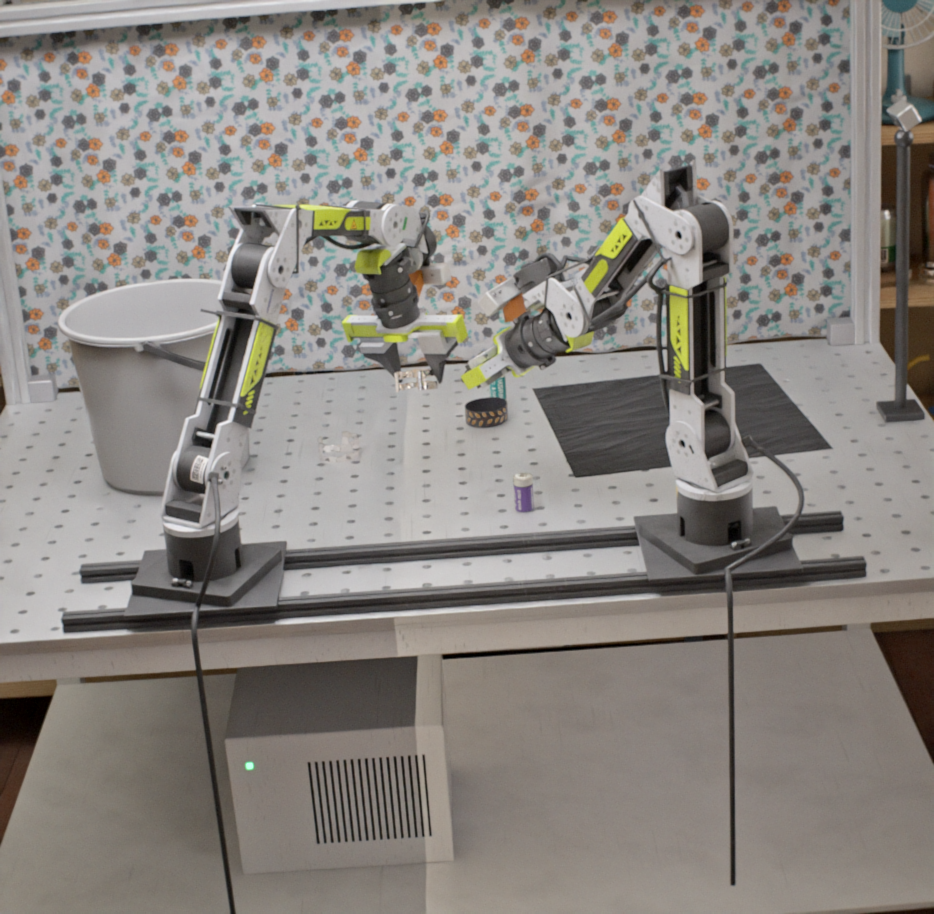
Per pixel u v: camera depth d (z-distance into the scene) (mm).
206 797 2917
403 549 2441
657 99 3002
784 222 3079
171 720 3146
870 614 2331
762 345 3122
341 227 2454
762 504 2536
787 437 2745
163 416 2645
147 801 2917
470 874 2681
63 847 2811
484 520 2551
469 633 2331
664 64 2982
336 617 2315
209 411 2377
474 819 2812
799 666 3169
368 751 2644
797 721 3005
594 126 3010
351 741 2638
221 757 3026
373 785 2665
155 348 2577
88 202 3036
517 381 3042
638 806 2813
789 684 3115
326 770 2654
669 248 2243
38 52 2956
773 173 3044
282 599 2326
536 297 2468
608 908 2583
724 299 2287
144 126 3001
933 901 2542
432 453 2784
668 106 3007
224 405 2384
